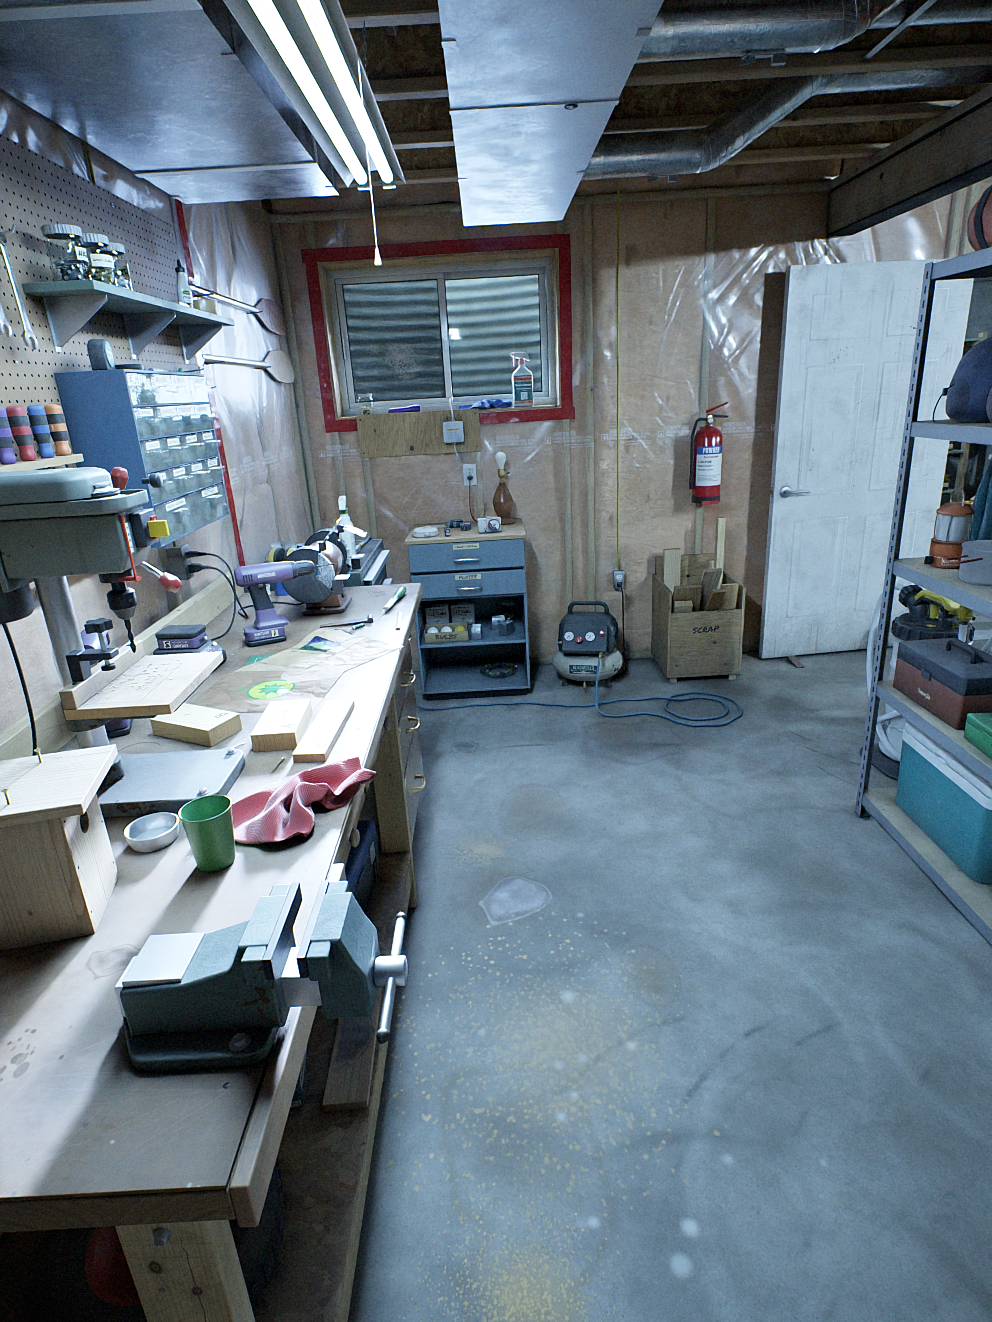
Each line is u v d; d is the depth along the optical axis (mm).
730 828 2689
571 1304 1324
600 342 3795
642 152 2474
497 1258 1400
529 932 2234
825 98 2684
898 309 3675
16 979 913
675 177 2549
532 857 2589
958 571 2221
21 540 1146
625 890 2393
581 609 4287
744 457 4006
